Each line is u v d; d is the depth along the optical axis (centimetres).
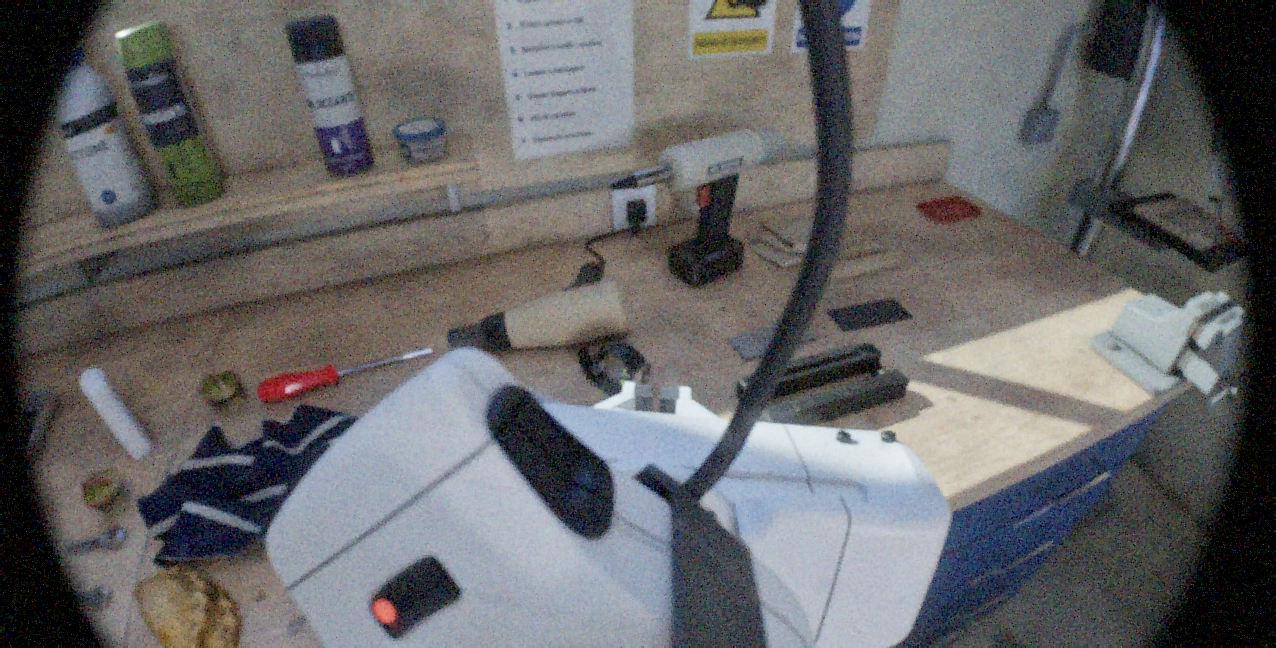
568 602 8.5
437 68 76.5
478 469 8.8
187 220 63.3
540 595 8.6
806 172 108.7
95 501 50.1
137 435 58.9
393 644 9.6
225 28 64.0
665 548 10.0
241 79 68.2
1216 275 125.8
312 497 9.9
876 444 20.1
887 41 97.0
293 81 70.8
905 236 100.2
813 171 109.2
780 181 108.0
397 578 9.2
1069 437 60.5
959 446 60.4
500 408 9.6
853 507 14.9
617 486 10.8
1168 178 135.0
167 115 59.4
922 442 61.1
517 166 89.0
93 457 59.5
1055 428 61.8
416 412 9.1
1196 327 58.4
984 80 112.3
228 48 65.5
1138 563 132.7
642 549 9.6
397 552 9.3
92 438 62.1
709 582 9.2
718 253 86.2
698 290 86.8
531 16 76.5
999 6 102.3
